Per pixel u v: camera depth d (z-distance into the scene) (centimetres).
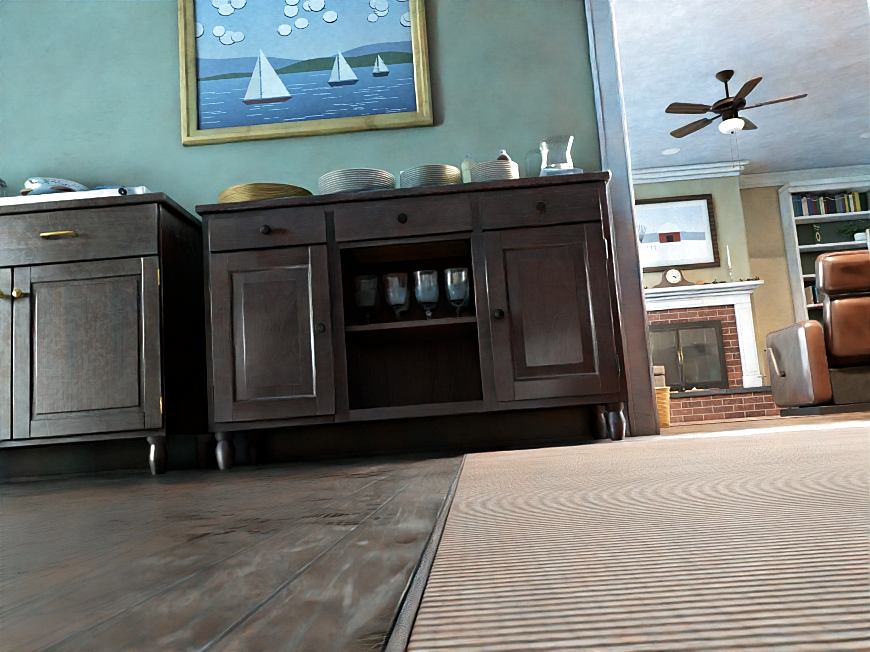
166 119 308.3
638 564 29.5
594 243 246.2
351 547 44.1
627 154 296.2
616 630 20.5
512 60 305.6
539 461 123.1
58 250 246.0
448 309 289.9
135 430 239.2
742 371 804.7
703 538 34.6
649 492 58.0
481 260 248.9
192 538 54.7
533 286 245.2
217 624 27.1
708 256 823.2
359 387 282.3
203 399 274.4
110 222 246.5
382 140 303.3
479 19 308.5
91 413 239.0
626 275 290.2
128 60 312.4
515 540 38.2
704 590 24.4
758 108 688.9
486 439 283.9
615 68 301.5
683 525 39.2
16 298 244.4
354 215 250.8
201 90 308.8
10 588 38.6
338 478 127.4
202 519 69.4
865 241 844.5
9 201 255.4
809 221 865.7
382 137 303.5
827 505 43.0
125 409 238.7
